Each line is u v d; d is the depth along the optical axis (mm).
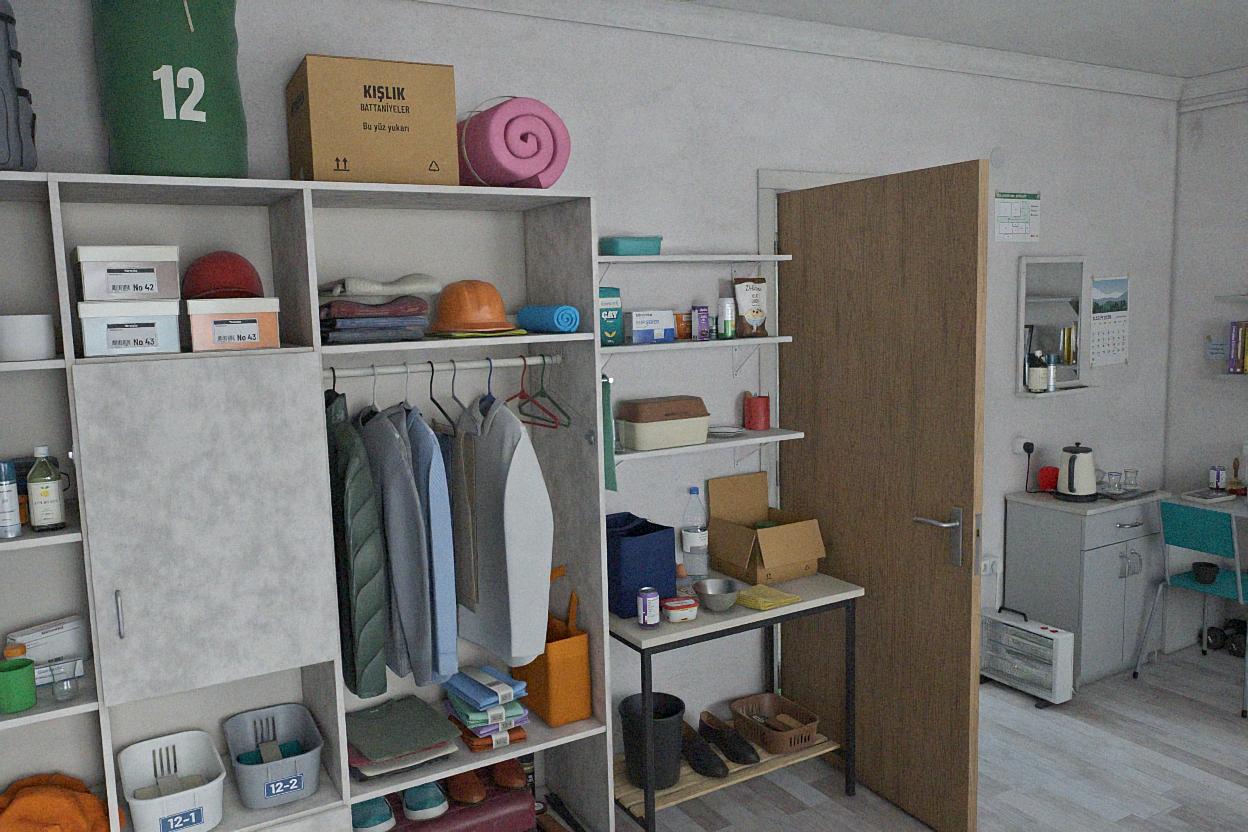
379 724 2699
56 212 2002
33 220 2360
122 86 2136
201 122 2197
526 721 2753
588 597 2837
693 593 3178
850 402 3260
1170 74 4500
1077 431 4549
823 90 3593
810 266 3388
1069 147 4332
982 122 4036
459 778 2755
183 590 2174
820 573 3394
